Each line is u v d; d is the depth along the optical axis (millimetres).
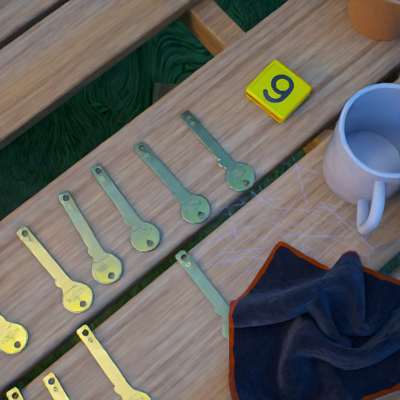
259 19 1502
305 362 563
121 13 999
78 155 1414
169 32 1494
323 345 540
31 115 956
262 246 604
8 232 609
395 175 522
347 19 668
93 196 618
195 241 1361
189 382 572
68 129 1430
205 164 626
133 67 1470
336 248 604
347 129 617
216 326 585
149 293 593
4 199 1387
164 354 578
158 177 623
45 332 584
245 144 632
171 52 1480
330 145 576
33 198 618
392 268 1344
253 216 612
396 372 569
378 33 646
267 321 557
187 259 599
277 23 667
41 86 967
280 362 568
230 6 1511
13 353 577
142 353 579
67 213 611
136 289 1334
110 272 596
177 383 572
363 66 654
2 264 601
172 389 570
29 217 613
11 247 605
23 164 1409
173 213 613
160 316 587
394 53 657
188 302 591
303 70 653
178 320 586
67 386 571
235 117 639
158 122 638
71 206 613
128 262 601
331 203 615
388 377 567
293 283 588
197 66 1470
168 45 1485
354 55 657
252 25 1498
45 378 571
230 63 655
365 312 548
